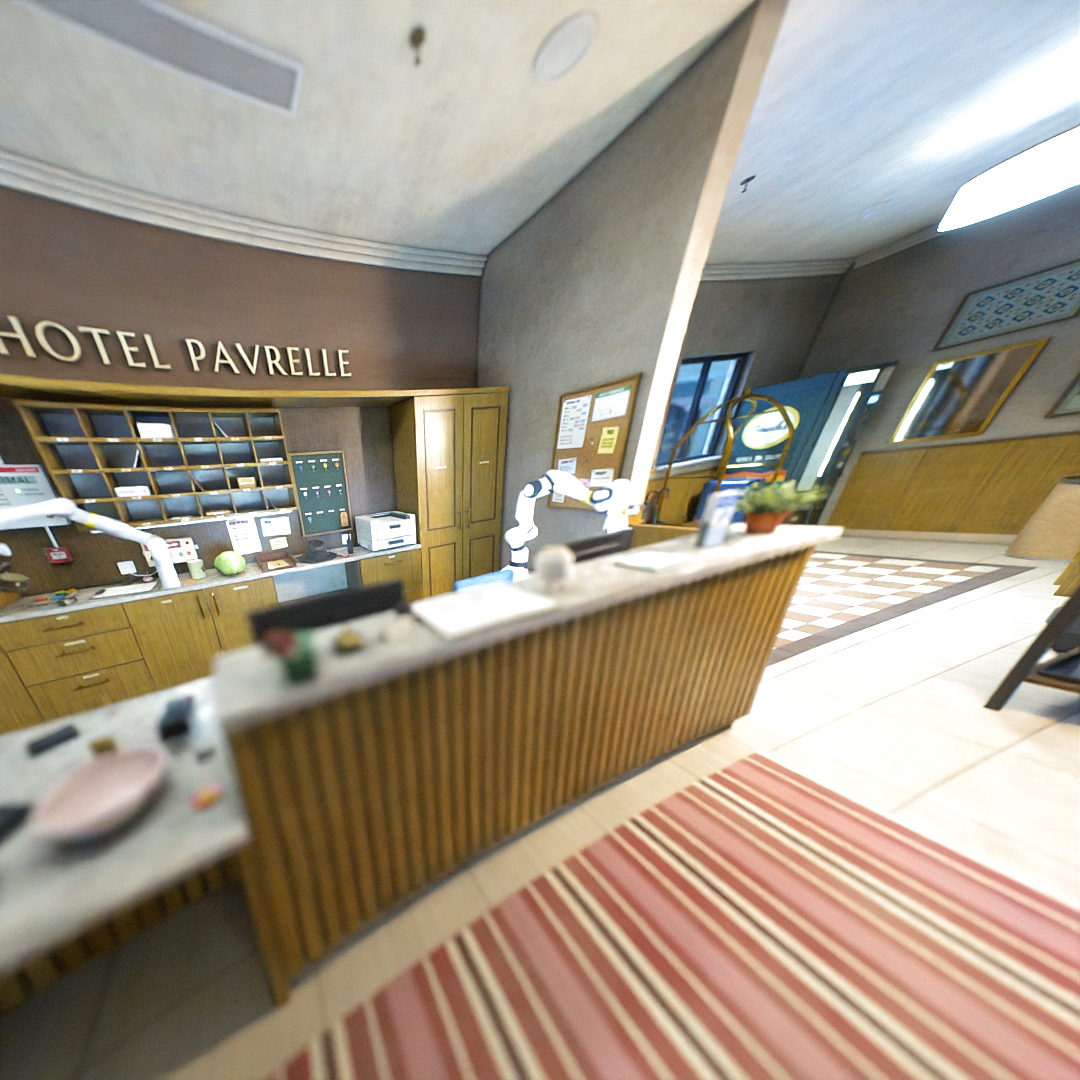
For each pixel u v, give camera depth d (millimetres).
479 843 1424
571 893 1410
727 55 1791
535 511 3020
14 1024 1303
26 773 1183
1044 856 1581
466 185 2252
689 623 1552
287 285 2558
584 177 2291
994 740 2040
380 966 1270
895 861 1529
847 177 3045
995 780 1845
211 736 1234
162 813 982
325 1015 1192
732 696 1930
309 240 2508
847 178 3058
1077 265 3949
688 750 1987
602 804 1723
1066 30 2387
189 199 2207
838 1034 1155
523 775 1412
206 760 1133
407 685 1027
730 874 1466
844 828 1627
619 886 1428
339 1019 1182
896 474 4700
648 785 1805
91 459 2396
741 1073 1087
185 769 1111
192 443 2509
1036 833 1652
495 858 1532
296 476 2891
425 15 1513
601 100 1927
